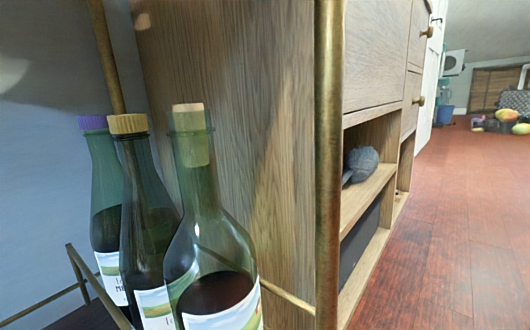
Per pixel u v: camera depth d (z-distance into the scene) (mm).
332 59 136
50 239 353
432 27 638
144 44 392
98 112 381
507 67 4029
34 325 351
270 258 324
